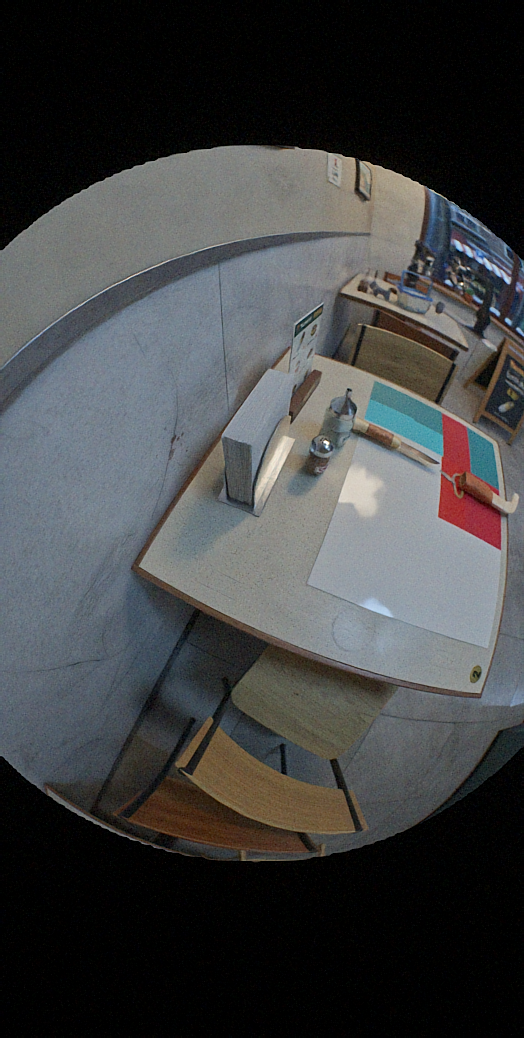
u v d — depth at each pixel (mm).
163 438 389
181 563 420
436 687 318
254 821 256
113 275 162
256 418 344
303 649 363
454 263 631
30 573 218
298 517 461
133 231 137
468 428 592
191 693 909
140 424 324
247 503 466
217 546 435
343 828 151
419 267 845
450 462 529
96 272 143
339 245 717
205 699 900
